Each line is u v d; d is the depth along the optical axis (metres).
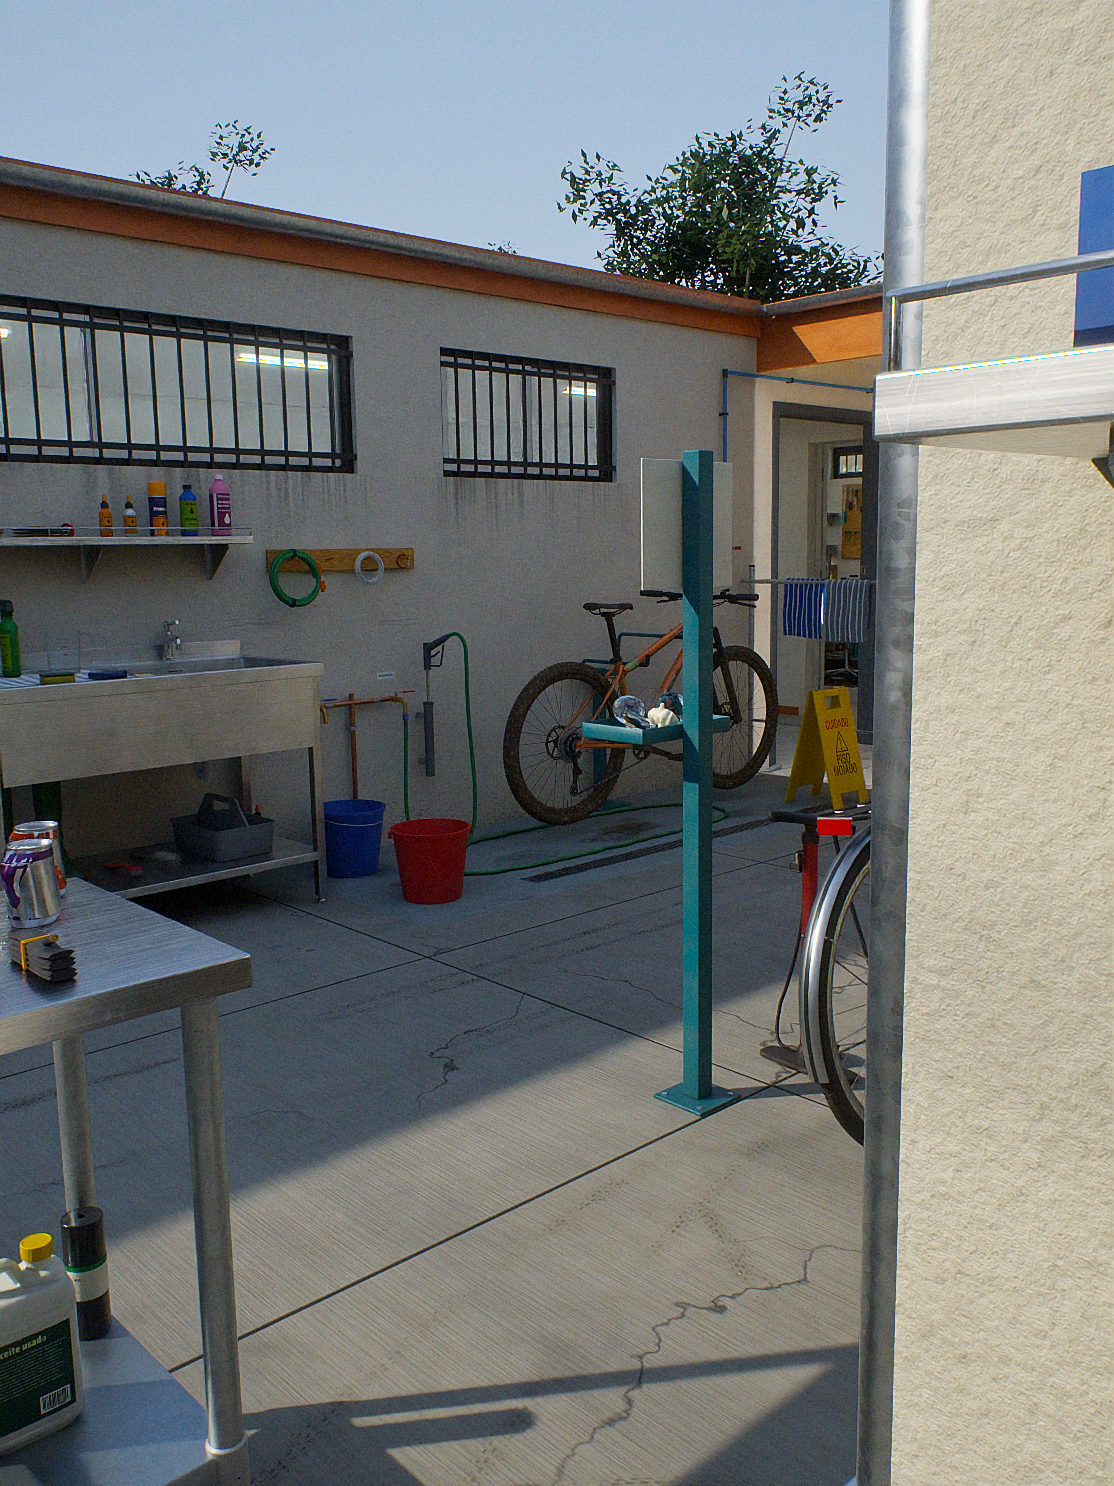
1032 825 0.710
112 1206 2.534
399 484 5.461
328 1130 2.853
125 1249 2.376
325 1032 3.437
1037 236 0.669
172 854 4.661
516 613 5.988
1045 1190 0.730
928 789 0.756
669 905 4.606
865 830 2.627
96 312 4.536
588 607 5.634
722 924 4.364
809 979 2.461
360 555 5.282
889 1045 0.874
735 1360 2.023
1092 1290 0.716
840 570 12.968
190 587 4.855
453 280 5.513
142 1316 2.166
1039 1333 0.744
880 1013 0.877
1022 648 0.702
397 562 5.414
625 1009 3.573
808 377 7.315
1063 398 0.467
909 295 0.511
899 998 0.864
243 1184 2.614
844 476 12.878
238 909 4.644
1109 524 0.659
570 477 6.157
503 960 4.017
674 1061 3.206
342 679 5.365
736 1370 1.999
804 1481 1.759
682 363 6.586
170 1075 3.169
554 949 4.120
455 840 4.627
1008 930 0.728
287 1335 2.106
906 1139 0.797
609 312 6.162
